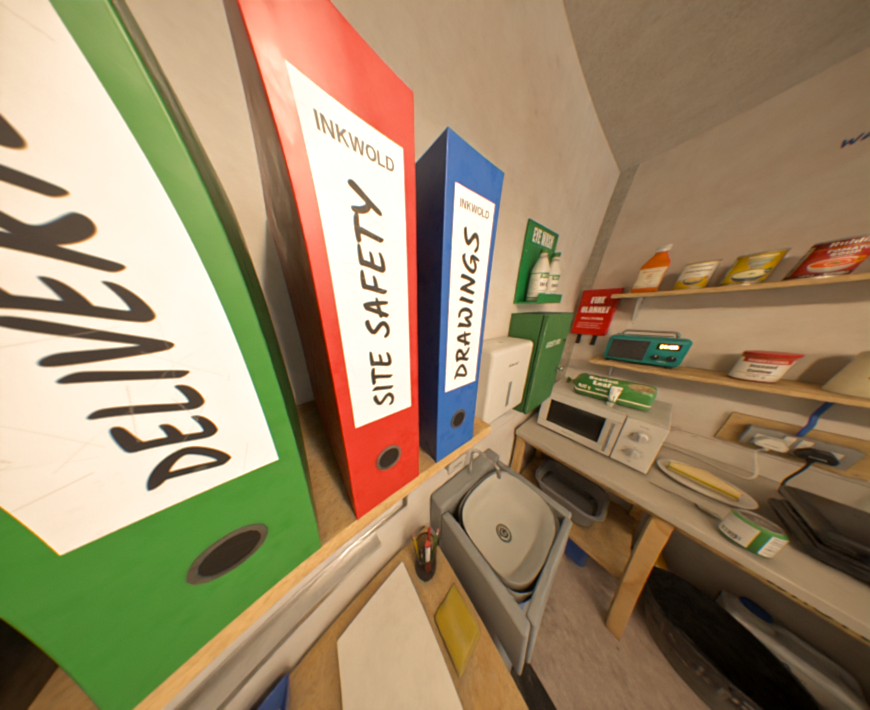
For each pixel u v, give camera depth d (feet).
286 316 1.079
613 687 3.240
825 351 2.809
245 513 0.392
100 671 0.351
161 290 0.263
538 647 3.392
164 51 0.767
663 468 3.139
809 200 2.741
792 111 2.775
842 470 2.837
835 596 2.160
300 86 0.296
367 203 0.375
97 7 0.227
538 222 2.462
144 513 0.313
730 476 3.182
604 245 3.853
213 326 0.293
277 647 1.437
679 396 3.551
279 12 0.281
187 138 0.299
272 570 0.462
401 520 2.319
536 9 1.632
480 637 1.893
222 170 0.853
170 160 0.251
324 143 0.320
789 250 2.821
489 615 2.016
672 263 3.346
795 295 2.838
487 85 1.519
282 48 0.285
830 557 2.307
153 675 0.391
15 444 0.249
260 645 1.457
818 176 2.710
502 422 3.555
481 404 2.106
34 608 0.296
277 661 1.719
